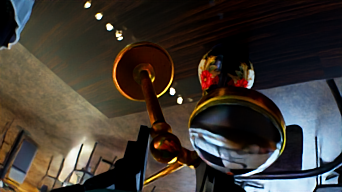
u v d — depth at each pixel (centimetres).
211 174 16.6
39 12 48.7
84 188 14.3
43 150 512.4
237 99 13.0
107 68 60.5
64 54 60.0
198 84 56.5
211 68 41.6
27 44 59.9
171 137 17.2
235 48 42.7
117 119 288.8
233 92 13.3
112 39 51.5
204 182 17.1
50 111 326.8
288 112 194.9
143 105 70.1
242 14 38.2
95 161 450.4
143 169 16.7
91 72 63.6
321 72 42.2
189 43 47.1
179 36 46.3
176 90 60.5
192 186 409.6
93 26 49.4
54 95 284.4
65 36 54.0
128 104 71.8
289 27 37.1
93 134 346.9
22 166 474.9
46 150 503.3
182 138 282.6
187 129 263.4
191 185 406.7
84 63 61.1
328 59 39.2
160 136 17.2
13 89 305.0
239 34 41.9
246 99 12.8
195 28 43.7
